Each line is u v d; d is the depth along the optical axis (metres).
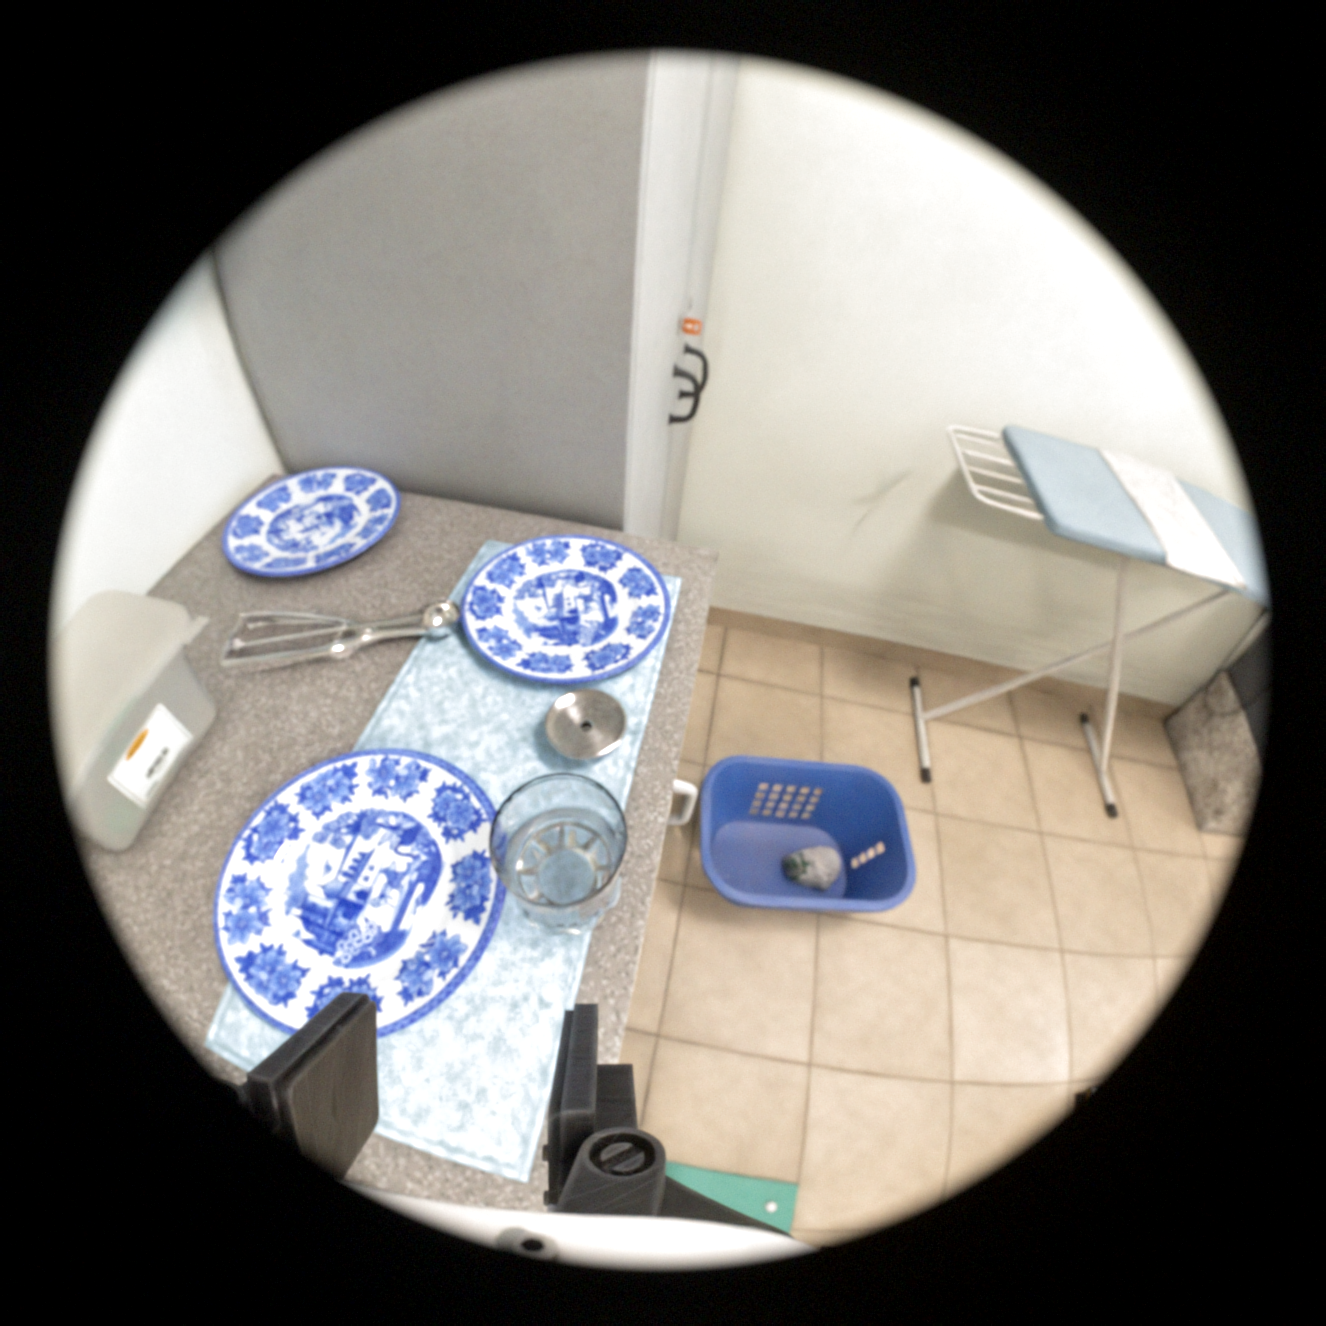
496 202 0.410
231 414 0.584
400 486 0.674
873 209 0.884
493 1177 0.265
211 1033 0.284
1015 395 1.079
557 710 0.446
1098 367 0.984
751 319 1.089
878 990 1.137
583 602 0.547
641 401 0.596
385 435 0.617
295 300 0.499
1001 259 0.890
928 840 1.379
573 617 0.533
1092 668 1.619
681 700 0.494
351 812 0.388
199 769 0.406
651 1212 0.053
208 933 0.329
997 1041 1.069
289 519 0.603
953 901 1.277
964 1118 0.965
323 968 0.319
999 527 1.331
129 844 0.352
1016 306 0.947
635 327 0.486
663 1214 0.058
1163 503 0.922
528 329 0.494
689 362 0.965
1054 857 1.365
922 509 1.345
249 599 0.528
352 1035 0.092
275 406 0.608
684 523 1.530
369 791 0.396
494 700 0.472
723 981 1.133
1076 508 0.856
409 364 0.542
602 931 0.364
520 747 0.445
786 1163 0.915
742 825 1.365
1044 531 1.308
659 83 0.351
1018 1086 1.003
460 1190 0.258
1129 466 1.004
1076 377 1.014
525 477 0.629
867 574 1.538
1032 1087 0.999
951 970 1.170
